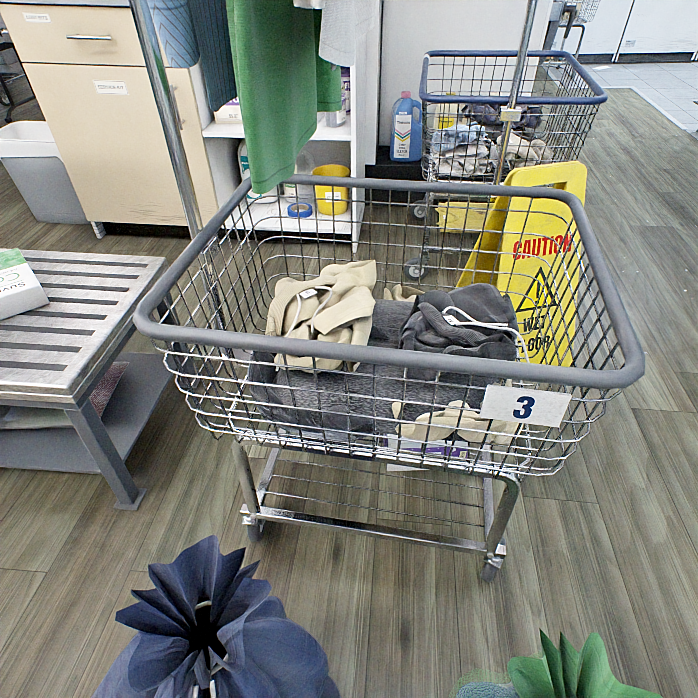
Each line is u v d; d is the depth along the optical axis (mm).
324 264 2061
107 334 1035
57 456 1193
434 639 982
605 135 3202
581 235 825
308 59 655
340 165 2155
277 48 534
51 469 1172
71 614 1029
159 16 455
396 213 2413
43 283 1179
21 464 1178
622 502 1206
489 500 1052
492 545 949
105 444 1073
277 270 2029
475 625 1000
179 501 1221
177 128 730
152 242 2218
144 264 1242
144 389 1360
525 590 1051
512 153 1623
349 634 990
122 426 1261
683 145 3031
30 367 957
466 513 1186
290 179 1022
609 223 2297
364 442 1350
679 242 2152
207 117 1909
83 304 1114
